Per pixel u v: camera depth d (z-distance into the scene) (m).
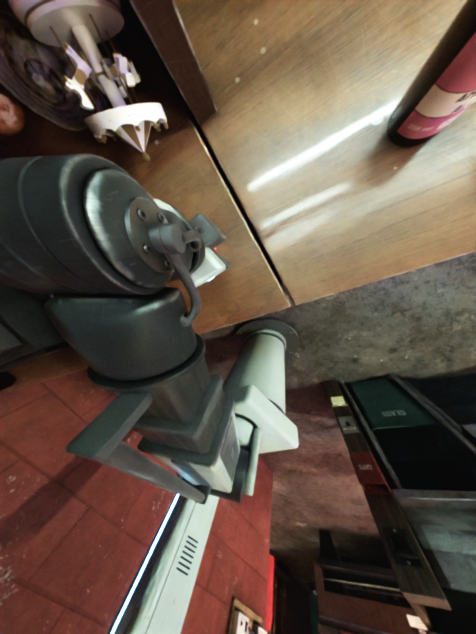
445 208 0.222
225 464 0.261
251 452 0.446
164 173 0.266
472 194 0.213
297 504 2.280
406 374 1.257
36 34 0.159
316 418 1.599
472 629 0.588
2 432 0.642
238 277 0.310
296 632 2.932
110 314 0.088
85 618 0.617
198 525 0.435
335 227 0.253
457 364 1.160
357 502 2.007
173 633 0.312
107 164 0.065
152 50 0.215
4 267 0.066
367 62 0.187
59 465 0.721
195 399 0.165
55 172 0.052
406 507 0.663
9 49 0.178
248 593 1.159
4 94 0.240
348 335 1.222
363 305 1.122
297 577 3.388
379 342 1.200
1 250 0.060
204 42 0.204
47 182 0.051
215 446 0.207
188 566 0.378
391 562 0.525
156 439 0.194
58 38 0.169
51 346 0.378
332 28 0.183
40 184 0.051
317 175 0.233
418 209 0.228
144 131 0.216
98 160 0.062
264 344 1.022
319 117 0.211
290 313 1.238
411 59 0.181
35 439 0.698
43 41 0.169
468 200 0.215
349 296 1.116
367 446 0.849
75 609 0.609
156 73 0.223
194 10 0.196
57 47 0.185
